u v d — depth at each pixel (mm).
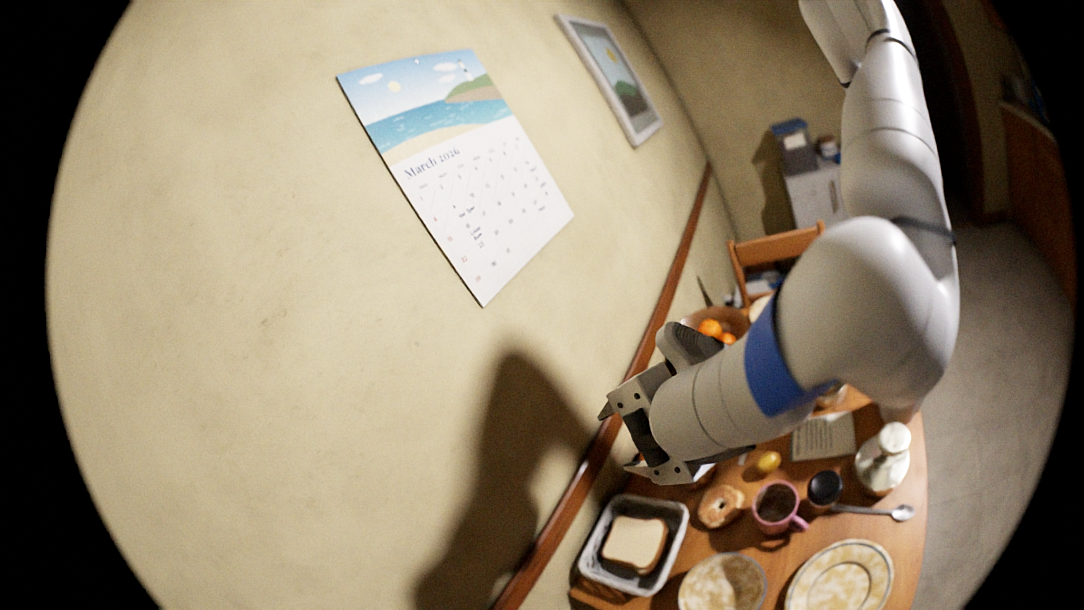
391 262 370
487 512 395
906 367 71
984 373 449
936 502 352
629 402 274
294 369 258
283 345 254
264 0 194
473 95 501
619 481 642
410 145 401
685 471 222
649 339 794
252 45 204
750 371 140
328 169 313
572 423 563
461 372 421
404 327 371
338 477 263
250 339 225
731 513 439
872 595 138
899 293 67
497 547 388
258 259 242
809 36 1035
